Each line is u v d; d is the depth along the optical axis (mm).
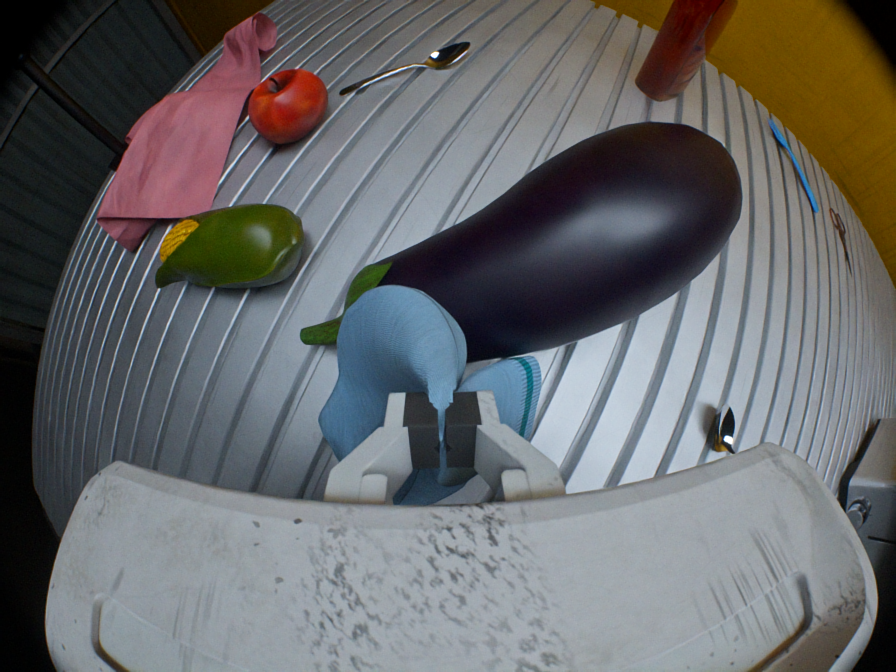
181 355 223
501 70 266
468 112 261
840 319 221
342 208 239
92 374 222
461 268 148
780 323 220
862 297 225
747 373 214
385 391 156
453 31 273
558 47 269
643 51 274
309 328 195
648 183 126
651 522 50
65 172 556
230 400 218
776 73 231
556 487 69
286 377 220
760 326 220
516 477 72
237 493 56
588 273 137
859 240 238
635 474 206
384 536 51
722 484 54
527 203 143
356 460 77
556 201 137
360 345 151
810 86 185
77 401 218
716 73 276
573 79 259
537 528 53
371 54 278
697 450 207
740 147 251
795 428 204
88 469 206
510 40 270
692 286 225
